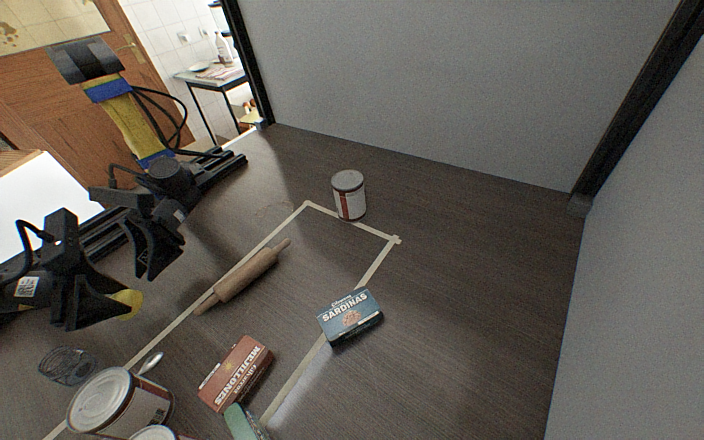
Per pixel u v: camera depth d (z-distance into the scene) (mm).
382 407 410
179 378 474
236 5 884
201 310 534
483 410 394
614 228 425
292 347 489
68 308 419
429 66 675
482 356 443
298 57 885
